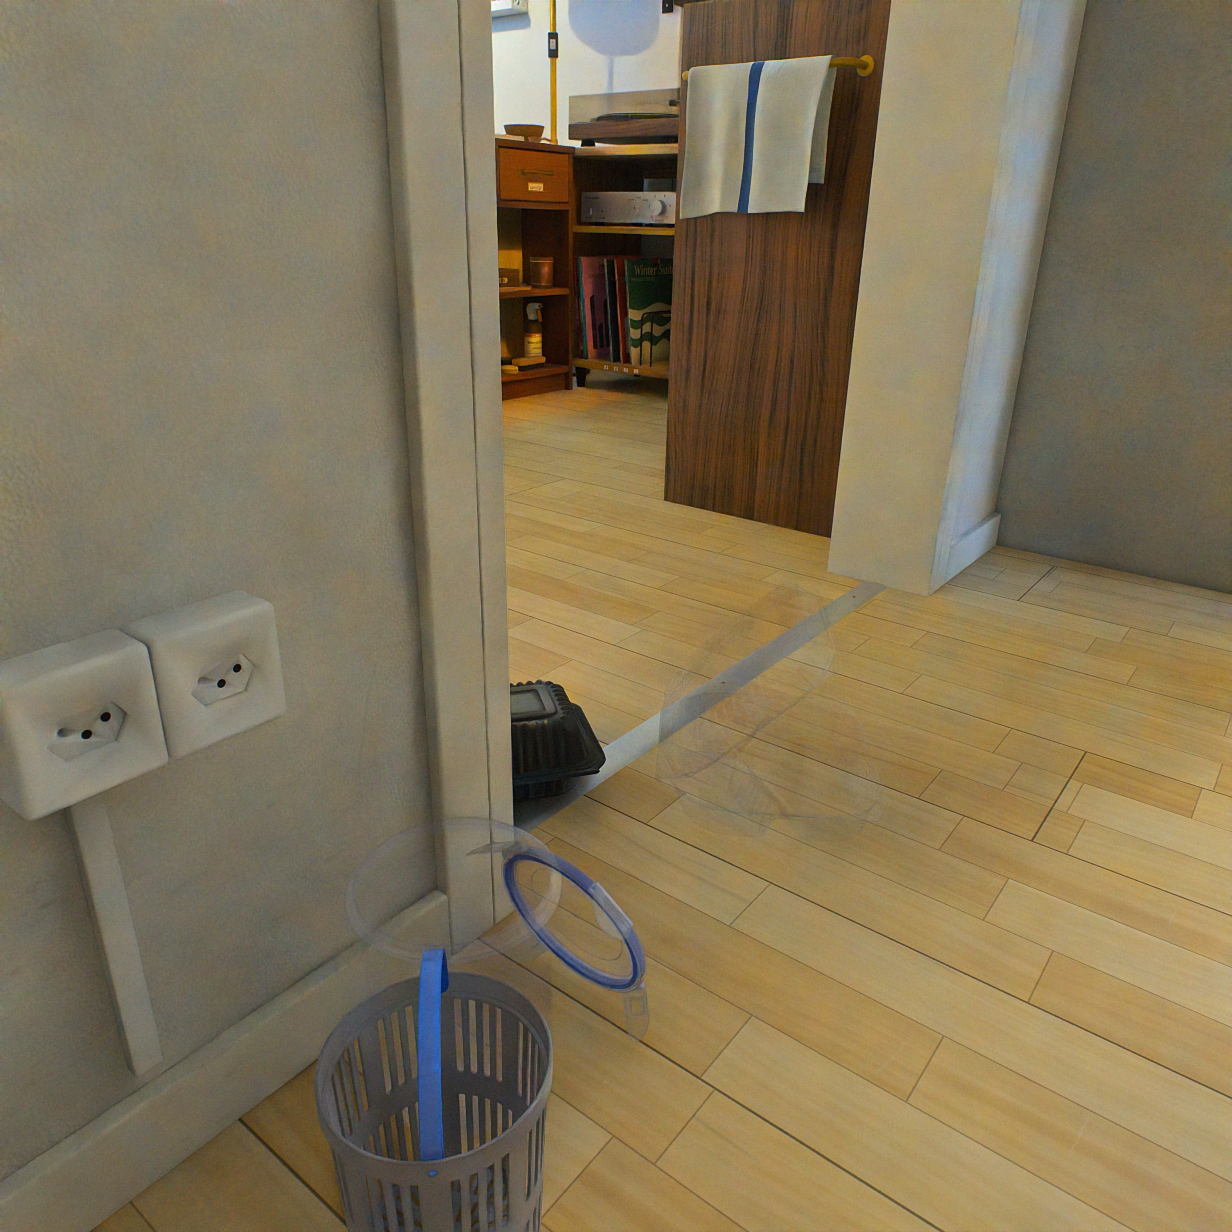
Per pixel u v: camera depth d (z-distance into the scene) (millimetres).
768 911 764
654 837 853
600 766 889
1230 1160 567
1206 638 1298
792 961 713
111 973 486
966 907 774
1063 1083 616
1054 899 785
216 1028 563
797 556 1583
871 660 1210
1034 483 1590
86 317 408
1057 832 872
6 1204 468
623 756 975
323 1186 540
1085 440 1522
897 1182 549
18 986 459
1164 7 1298
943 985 693
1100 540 1552
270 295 473
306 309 491
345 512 543
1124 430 1483
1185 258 1368
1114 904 781
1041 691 1138
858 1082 613
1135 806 915
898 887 795
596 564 1525
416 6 481
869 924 752
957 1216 531
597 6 3123
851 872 813
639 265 2932
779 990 686
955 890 793
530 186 2713
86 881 465
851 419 1412
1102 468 1518
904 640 1271
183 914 524
